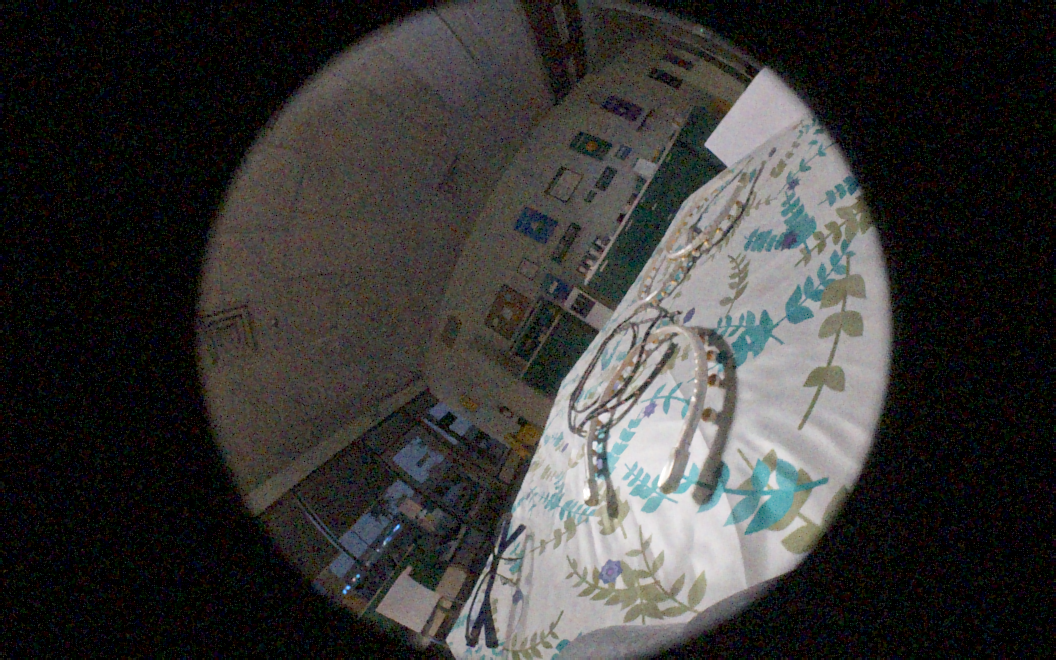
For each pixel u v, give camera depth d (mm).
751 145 165
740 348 77
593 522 91
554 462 223
